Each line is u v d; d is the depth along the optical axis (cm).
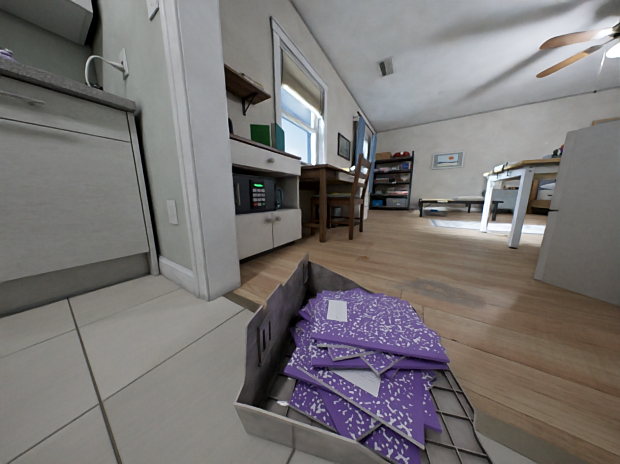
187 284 65.3
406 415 23.5
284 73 164.9
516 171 123.9
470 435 25.8
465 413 28.4
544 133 336.1
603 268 59.6
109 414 28.8
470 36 197.3
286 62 165.3
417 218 287.1
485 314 53.1
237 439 25.8
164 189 67.4
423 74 258.5
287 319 42.0
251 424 24.2
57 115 54.4
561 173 67.3
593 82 277.2
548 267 71.5
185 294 64.2
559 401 30.6
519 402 30.4
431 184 442.8
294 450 24.8
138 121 71.6
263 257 103.4
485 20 179.4
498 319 51.0
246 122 132.4
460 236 157.3
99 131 61.7
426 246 125.6
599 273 60.4
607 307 56.4
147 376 34.9
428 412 24.3
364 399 25.3
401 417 23.2
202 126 52.8
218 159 57.8
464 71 252.5
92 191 61.5
